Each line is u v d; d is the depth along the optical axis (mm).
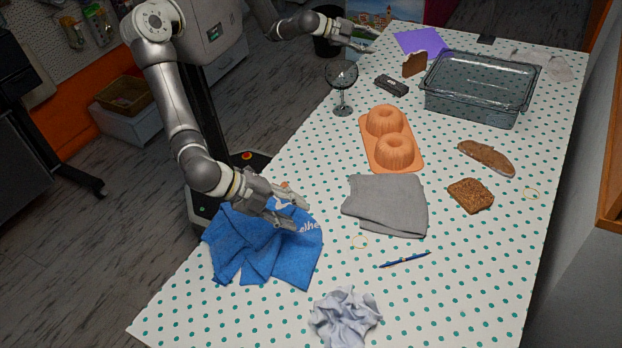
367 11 2752
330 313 913
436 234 1066
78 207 2258
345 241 1074
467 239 1048
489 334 884
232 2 1314
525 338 1253
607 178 916
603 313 1022
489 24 1617
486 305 928
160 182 2337
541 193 1128
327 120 1414
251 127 2602
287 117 2641
